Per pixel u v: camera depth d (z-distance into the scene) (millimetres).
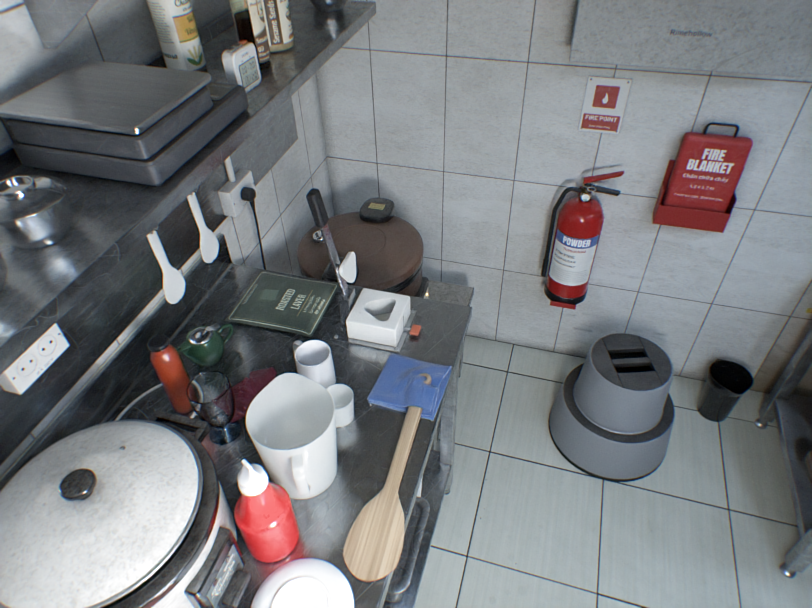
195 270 1481
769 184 1784
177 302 1321
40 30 962
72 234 815
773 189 1790
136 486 861
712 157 1729
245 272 1617
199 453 964
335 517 1081
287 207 1946
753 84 1620
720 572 1819
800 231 1852
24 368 1014
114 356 1260
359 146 2116
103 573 786
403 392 1277
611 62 1555
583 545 1890
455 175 2078
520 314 2421
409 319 1454
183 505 861
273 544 981
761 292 2032
